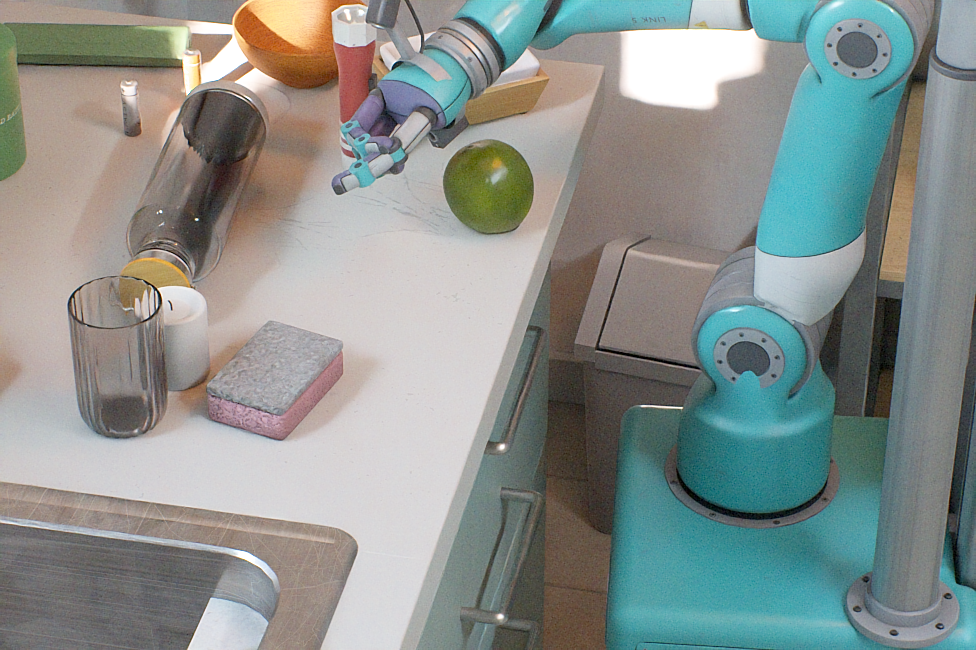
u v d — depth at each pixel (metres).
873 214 2.796
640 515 2.313
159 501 1.899
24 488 1.903
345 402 1.993
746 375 2.236
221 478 1.920
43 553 1.887
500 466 2.351
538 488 2.593
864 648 2.205
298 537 1.863
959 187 1.958
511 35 2.116
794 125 2.130
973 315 2.250
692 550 2.276
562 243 3.385
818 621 2.207
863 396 2.925
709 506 2.323
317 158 2.267
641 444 2.393
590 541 3.287
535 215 2.198
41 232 2.174
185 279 2.034
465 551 2.226
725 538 2.289
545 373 2.546
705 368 2.256
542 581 2.698
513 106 2.312
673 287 3.155
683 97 3.234
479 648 2.362
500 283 2.119
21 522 1.879
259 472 1.925
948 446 2.098
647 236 3.301
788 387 2.241
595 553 3.269
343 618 1.800
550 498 3.354
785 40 2.082
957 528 2.281
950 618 2.199
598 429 3.201
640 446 2.391
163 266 2.028
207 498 1.902
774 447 2.264
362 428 1.967
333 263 2.140
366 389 2.006
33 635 1.928
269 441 1.955
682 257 3.186
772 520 2.306
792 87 3.196
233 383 1.959
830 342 3.386
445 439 1.957
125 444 1.951
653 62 3.216
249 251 2.154
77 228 2.179
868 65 2.059
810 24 2.063
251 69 2.386
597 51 3.223
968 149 1.940
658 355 3.114
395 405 1.990
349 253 2.152
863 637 2.202
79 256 2.146
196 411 1.983
